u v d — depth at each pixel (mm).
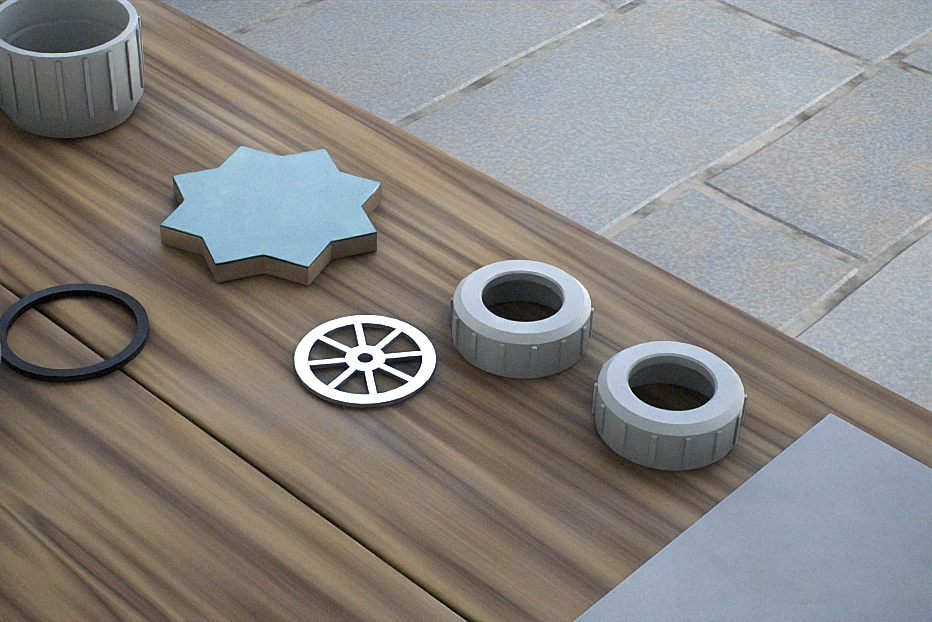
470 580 620
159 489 652
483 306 713
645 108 2573
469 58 2671
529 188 2393
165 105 870
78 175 818
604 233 2320
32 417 682
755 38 2753
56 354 713
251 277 759
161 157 832
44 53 814
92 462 663
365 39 2708
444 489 657
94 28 871
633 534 641
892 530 646
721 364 688
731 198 2396
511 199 813
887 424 694
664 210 2362
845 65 2694
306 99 879
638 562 630
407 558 628
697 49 2719
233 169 806
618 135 2510
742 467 672
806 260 2279
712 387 700
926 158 2484
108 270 760
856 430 690
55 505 644
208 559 624
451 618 606
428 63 2655
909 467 673
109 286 750
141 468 661
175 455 667
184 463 664
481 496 654
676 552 633
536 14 2792
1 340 714
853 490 662
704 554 633
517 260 739
